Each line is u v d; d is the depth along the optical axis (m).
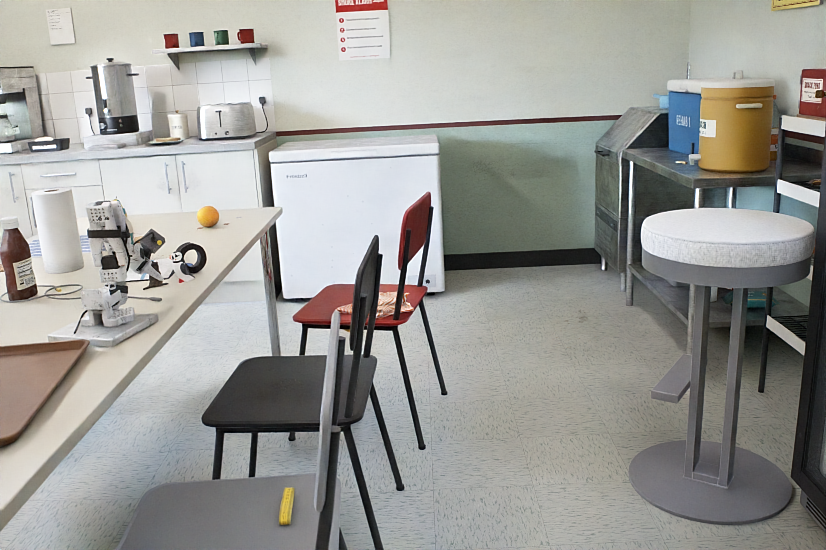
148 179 3.993
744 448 2.412
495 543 2.009
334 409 1.472
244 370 2.100
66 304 1.789
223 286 4.218
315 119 4.473
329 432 1.057
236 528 1.364
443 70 4.388
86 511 2.248
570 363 3.178
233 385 2.002
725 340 3.331
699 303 2.087
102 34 4.349
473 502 2.207
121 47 4.369
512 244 4.665
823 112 2.321
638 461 2.350
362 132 4.490
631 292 3.842
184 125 4.320
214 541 1.327
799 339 2.473
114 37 4.354
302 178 3.976
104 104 4.027
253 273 4.128
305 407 1.849
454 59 4.370
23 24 4.336
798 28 3.052
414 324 3.761
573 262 4.686
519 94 4.420
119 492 2.348
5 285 1.993
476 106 4.442
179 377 3.244
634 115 4.104
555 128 4.471
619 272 4.024
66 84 4.422
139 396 3.067
